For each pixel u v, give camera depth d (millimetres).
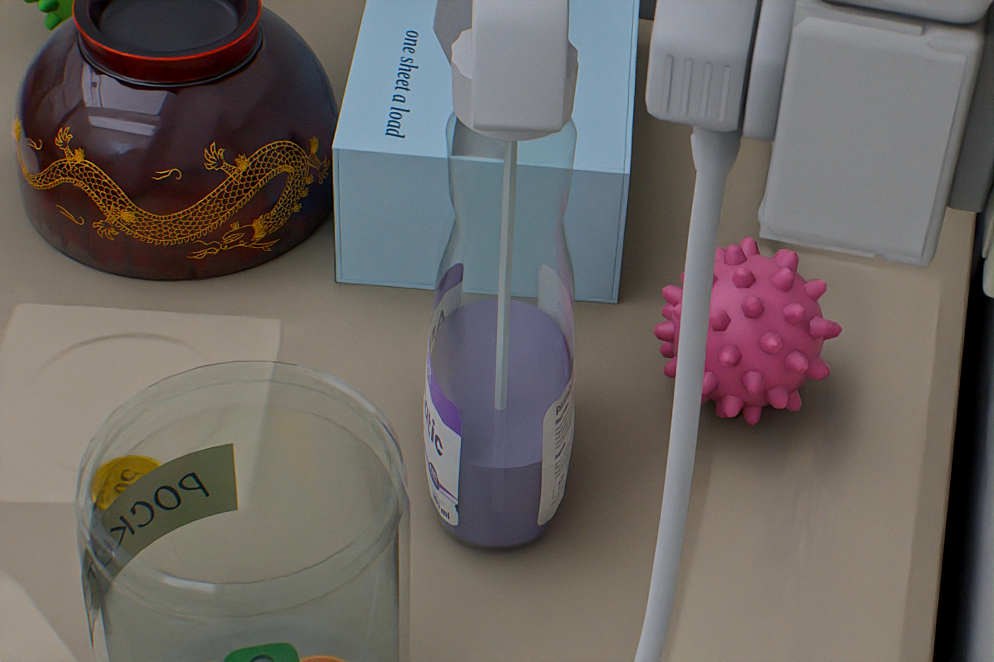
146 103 682
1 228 718
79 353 678
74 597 604
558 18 509
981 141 410
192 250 701
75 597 604
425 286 724
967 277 772
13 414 654
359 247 710
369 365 693
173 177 684
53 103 687
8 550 613
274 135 701
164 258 701
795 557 654
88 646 591
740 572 647
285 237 722
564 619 623
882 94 391
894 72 388
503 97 515
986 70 398
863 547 662
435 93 710
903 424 707
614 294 729
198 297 706
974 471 761
